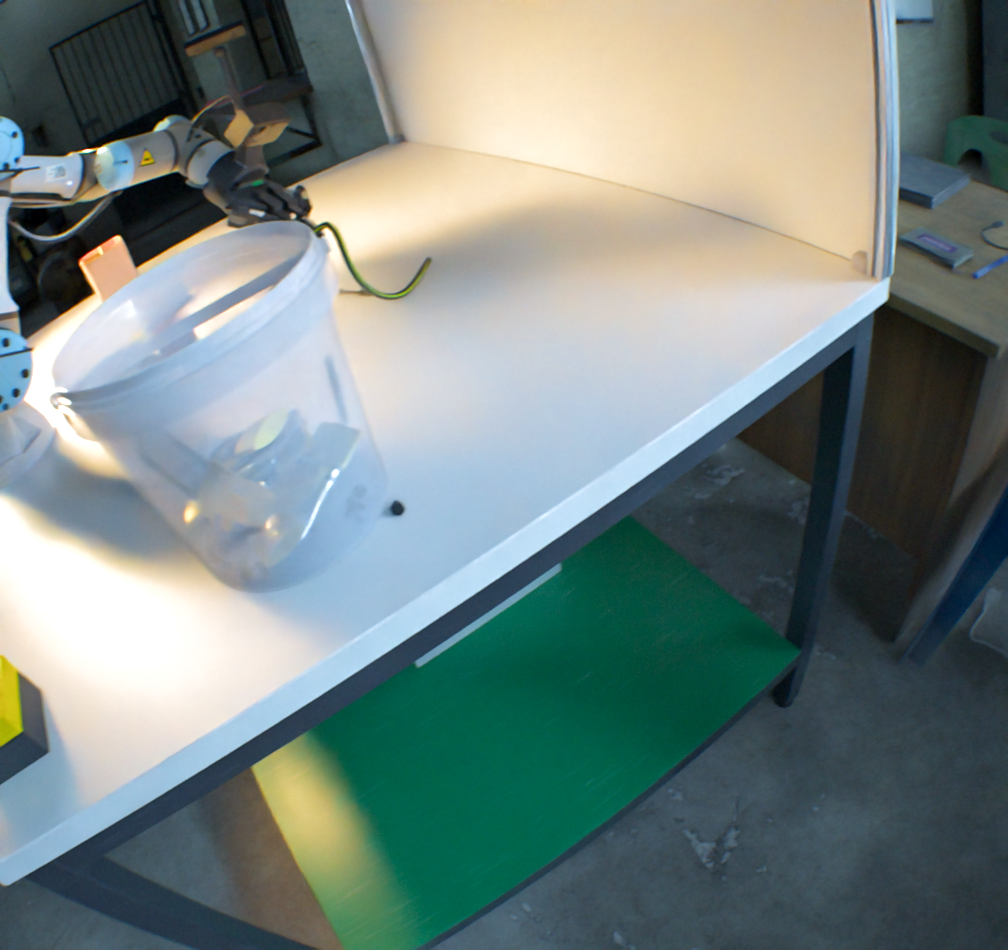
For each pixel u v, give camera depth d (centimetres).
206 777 42.2
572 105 85.1
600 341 60.1
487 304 69.4
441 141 121.7
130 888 45.2
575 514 48.4
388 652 46.2
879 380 95.9
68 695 43.4
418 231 89.6
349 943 83.8
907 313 81.1
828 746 111.8
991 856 85.1
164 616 47.3
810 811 103.9
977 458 93.5
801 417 117.8
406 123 128.8
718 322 58.7
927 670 115.9
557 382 57.0
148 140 67.1
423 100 117.4
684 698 103.3
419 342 66.8
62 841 35.7
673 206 79.2
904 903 85.7
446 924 84.3
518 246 78.6
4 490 68.8
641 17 64.5
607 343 59.7
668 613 115.5
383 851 94.6
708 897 97.9
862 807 101.2
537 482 49.0
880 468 105.4
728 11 54.7
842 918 87.8
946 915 81.0
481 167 106.2
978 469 97.7
